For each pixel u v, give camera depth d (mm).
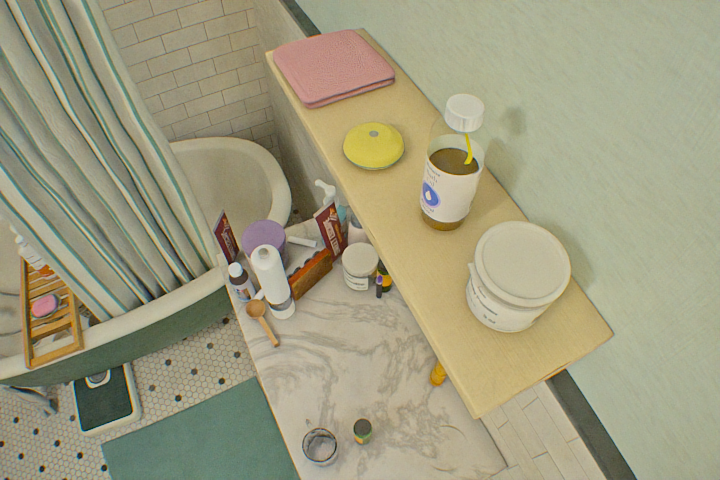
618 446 480
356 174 539
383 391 891
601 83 337
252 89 1743
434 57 564
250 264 1002
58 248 971
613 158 357
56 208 929
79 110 755
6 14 559
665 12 256
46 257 976
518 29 401
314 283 1016
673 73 272
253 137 1937
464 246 485
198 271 1359
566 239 458
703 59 245
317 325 968
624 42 299
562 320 438
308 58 637
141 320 1242
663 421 395
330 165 551
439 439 838
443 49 537
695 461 362
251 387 1724
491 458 816
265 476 1540
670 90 280
